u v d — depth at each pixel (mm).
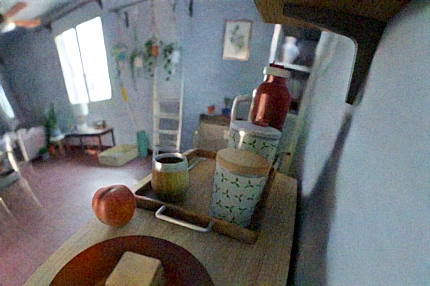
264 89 264
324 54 554
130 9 1063
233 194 280
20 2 649
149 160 2622
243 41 1065
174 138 2380
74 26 1296
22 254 1562
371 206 118
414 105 61
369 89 127
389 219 91
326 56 483
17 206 2099
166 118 2168
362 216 131
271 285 275
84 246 325
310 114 659
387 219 94
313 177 360
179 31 1177
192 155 521
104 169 2502
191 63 1449
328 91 356
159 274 244
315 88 667
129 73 1769
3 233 1779
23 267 1469
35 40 1521
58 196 2128
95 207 302
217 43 1176
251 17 860
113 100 2180
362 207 133
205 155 534
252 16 849
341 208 181
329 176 249
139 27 1228
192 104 1872
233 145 304
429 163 55
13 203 2165
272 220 365
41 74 2050
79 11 1132
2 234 1770
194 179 447
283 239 333
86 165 2664
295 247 352
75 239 336
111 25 1254
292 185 468
